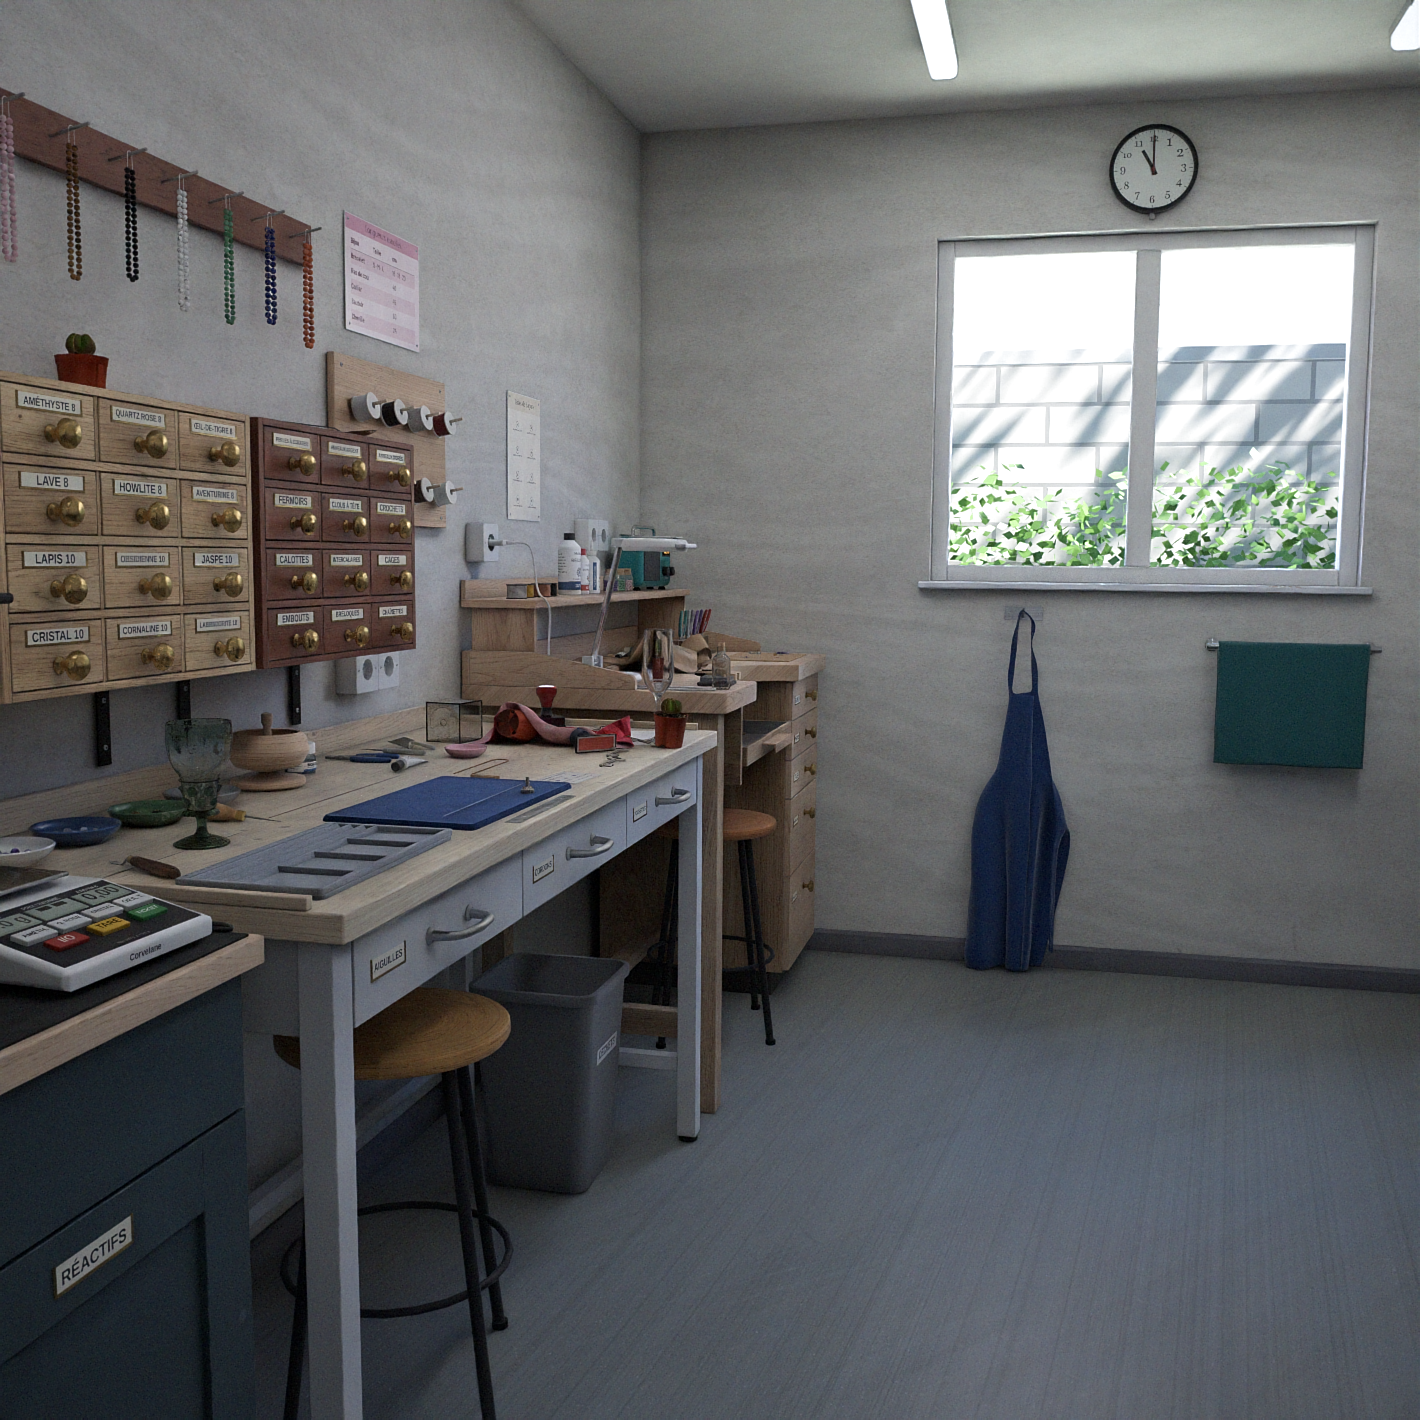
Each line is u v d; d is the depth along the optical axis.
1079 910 4.127
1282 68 3.580
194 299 2.071
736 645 4.215
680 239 4.207
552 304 3.524
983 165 3.978
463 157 2.975
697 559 4.295
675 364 4.250
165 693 2.037
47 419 1.506
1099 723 4.059
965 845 4.188
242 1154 1.304
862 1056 3.397
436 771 2.266
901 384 4.096
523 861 1.886
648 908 3.919
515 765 2.340
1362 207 3.756
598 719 3.017
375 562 2.250
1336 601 3.873
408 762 2.278
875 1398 2.000
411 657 2.818
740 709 3.193
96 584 1.594
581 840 2.118
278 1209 2.387
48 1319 1.050
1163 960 4.074
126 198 1.835
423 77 2.776
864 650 4.201
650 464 4.300
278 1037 1.900
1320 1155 2.837
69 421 1.497
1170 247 3.924
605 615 3.135
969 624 4.119
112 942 1.148
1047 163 3.937
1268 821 3.975
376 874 1.522
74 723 1.847
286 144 2.299
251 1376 1.329
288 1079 2.407
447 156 2.898
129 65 1.905
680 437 4.269
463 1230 1.897
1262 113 3.791
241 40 2.161
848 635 4.208
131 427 1.644
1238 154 3.816
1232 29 3.323
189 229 2.052
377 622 2.264
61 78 1.776
